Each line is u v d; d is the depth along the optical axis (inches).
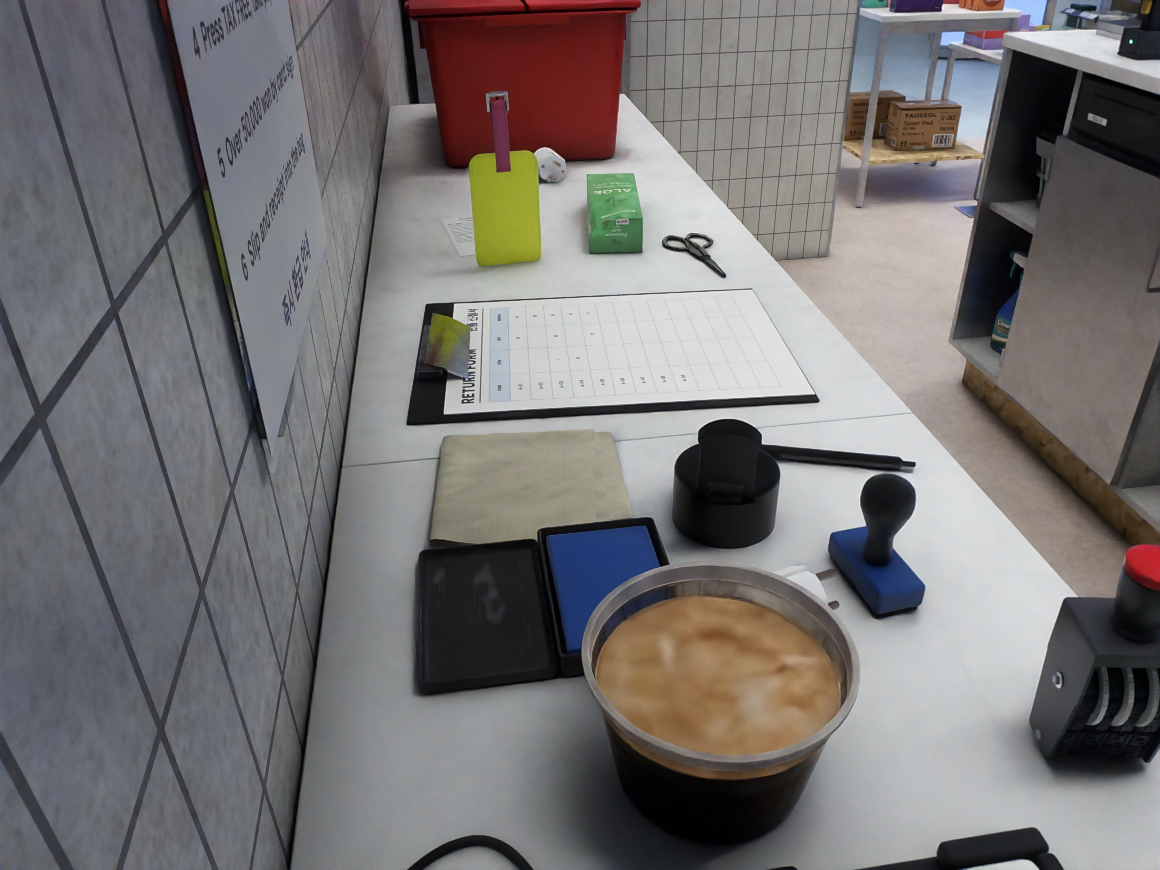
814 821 15.92
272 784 15.14
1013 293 97.69
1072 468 84.69
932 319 116.59
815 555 22.04
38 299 8.38
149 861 9.69
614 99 50.07
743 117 122.98
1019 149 89.20
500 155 36.10
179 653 11.27
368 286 36.73
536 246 38.46
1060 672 16.26
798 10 116.85
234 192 15.66
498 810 16.21
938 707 18.01
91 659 8.78
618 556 21.27
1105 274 73.65
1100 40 79.70
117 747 9.17
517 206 37.39
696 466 22.60
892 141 156.24
